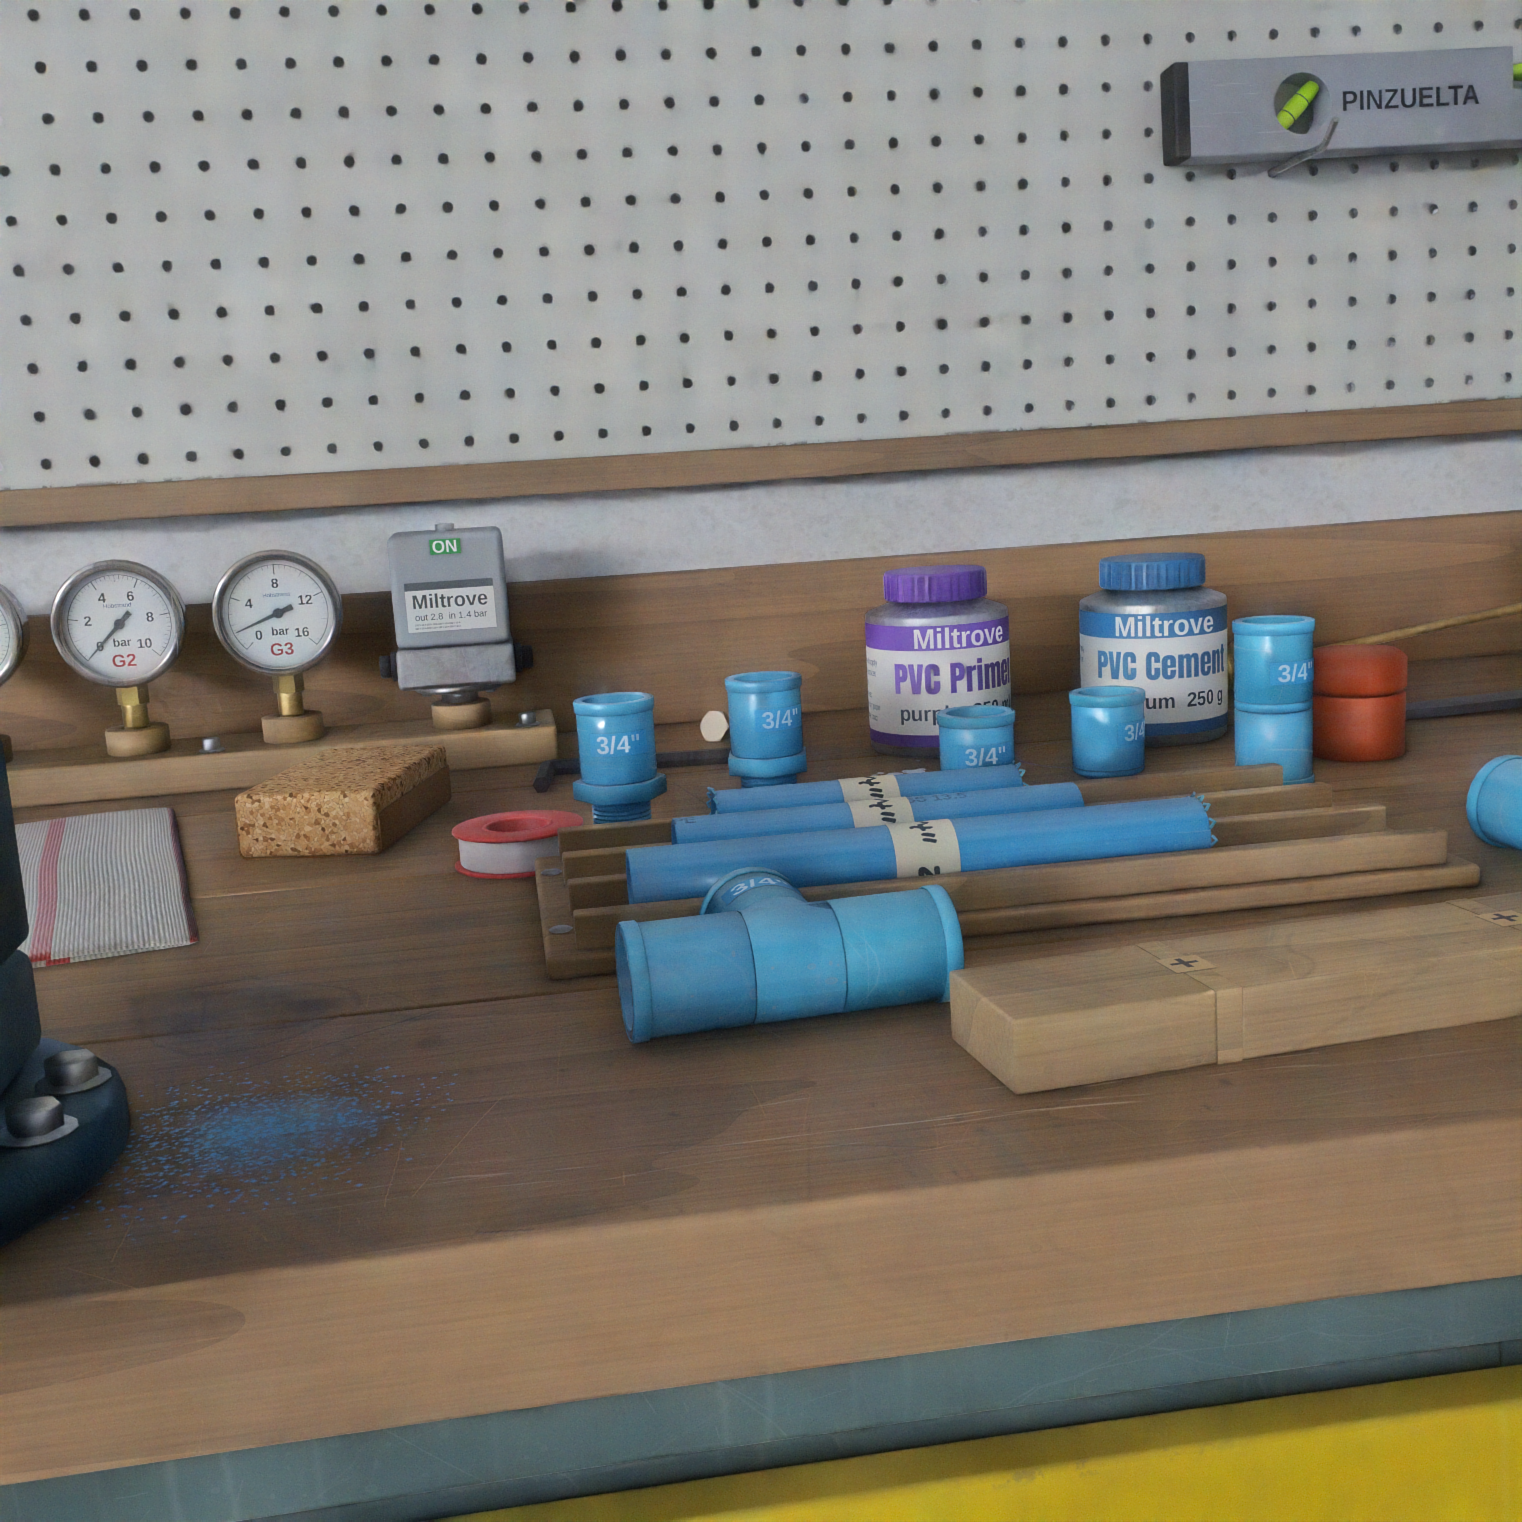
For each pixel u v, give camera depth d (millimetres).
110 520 954
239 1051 502
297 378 959
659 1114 436
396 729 942
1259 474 1078
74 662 894
